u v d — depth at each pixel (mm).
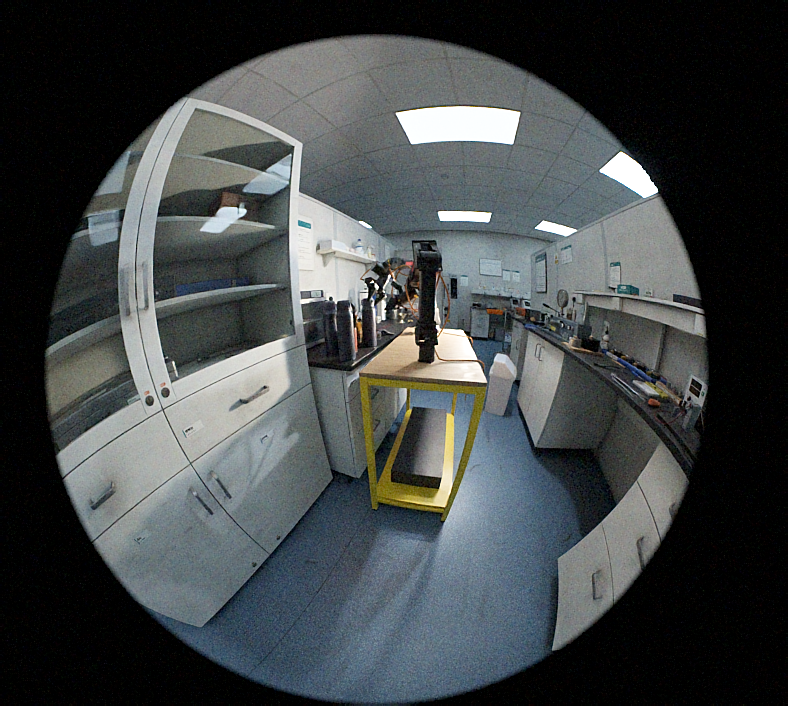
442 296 3180
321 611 395
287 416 771
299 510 831
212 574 294
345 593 498
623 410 623
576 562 241
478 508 882
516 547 578
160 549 166
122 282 155
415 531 817
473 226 3952
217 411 474
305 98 477
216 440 465
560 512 646
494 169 1459
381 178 2143
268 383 669
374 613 404
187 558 239
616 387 367
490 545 644
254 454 607
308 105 573
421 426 1306
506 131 680
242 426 564
